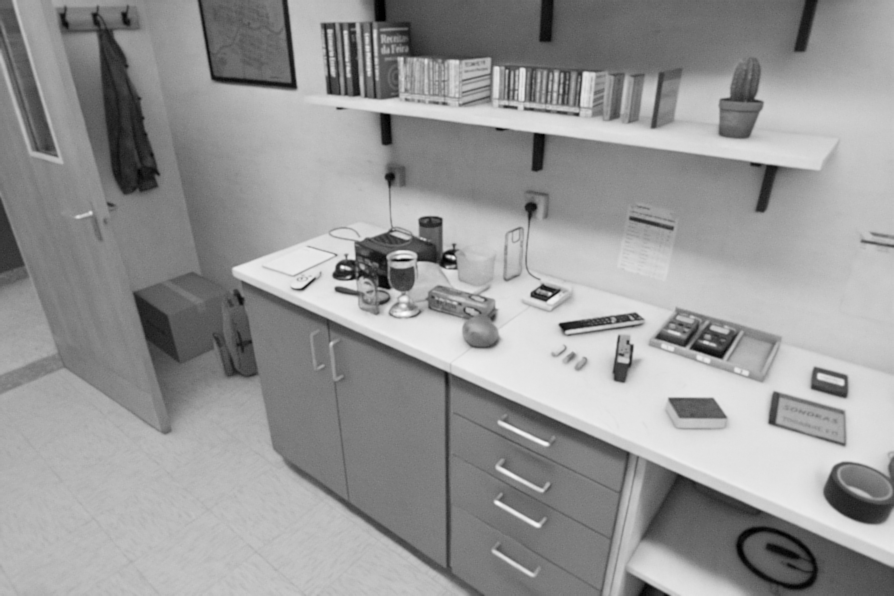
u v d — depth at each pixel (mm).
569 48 1539
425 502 1715
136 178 2816
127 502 2148
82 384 2842
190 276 3288
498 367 1358
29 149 2156
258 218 2827
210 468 2312
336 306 1645
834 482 953
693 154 1438
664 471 1381
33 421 2580
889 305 1284
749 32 1265
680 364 1363
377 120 2081
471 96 1624
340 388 1782
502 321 1559
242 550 1955
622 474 1197
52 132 1984
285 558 1926
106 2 2655
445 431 1528
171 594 1802
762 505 994
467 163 1897
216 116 2735
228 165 2825
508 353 1413
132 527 2042
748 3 1246
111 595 1797
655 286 1635
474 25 1693
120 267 2131
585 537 1336
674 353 1403
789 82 1252
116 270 2121
